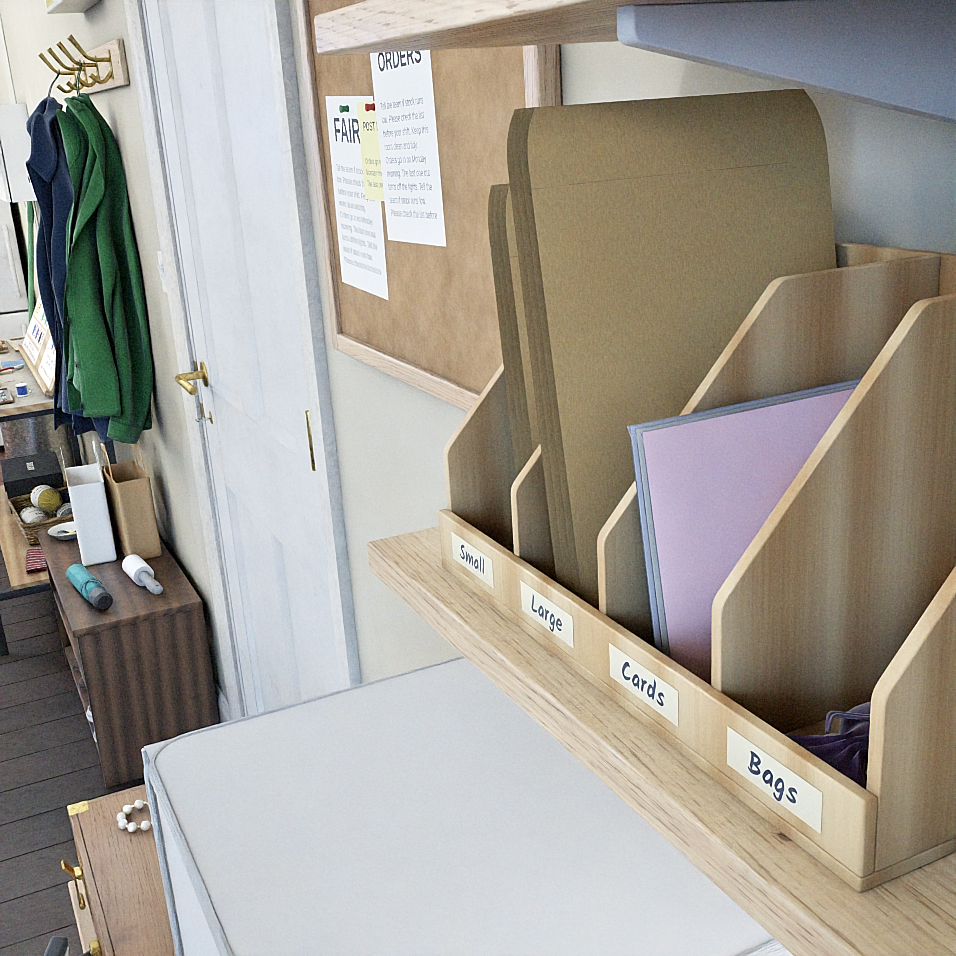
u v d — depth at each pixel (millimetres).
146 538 2982
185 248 2217
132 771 2758
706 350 554
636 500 493
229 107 1781
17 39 4105
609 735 473
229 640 2553
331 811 679
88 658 2637
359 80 1196
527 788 689
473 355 1073
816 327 512
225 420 2195
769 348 503
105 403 2734
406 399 1292
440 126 1041
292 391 1724
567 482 529
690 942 555
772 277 566
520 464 635
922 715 361
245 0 1554
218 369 2222
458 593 619
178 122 2087
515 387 618
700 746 441
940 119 484
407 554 678
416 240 1138
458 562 630
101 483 2929
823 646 450
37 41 3611
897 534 452
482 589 608
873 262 572
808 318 508
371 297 1290
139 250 2675
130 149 2528
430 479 1274
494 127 947
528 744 736
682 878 601
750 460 493
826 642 450
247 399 1999
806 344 512
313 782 709
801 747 392
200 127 1975
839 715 429
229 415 2154
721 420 485
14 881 2422
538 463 562
